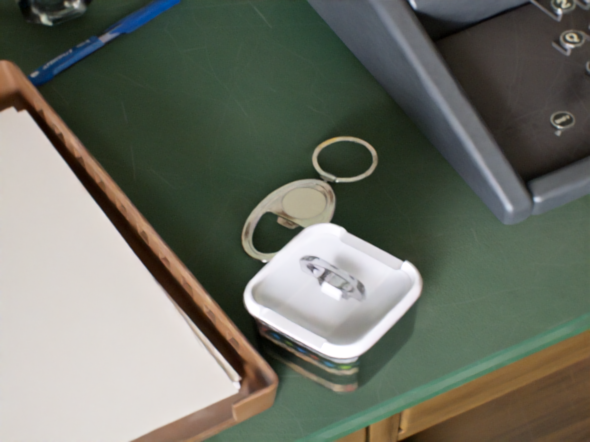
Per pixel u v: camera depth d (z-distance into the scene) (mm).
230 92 988
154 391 863
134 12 1011
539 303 908
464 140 894
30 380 869
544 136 926
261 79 992
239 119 978
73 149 936
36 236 914
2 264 906
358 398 882
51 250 909
